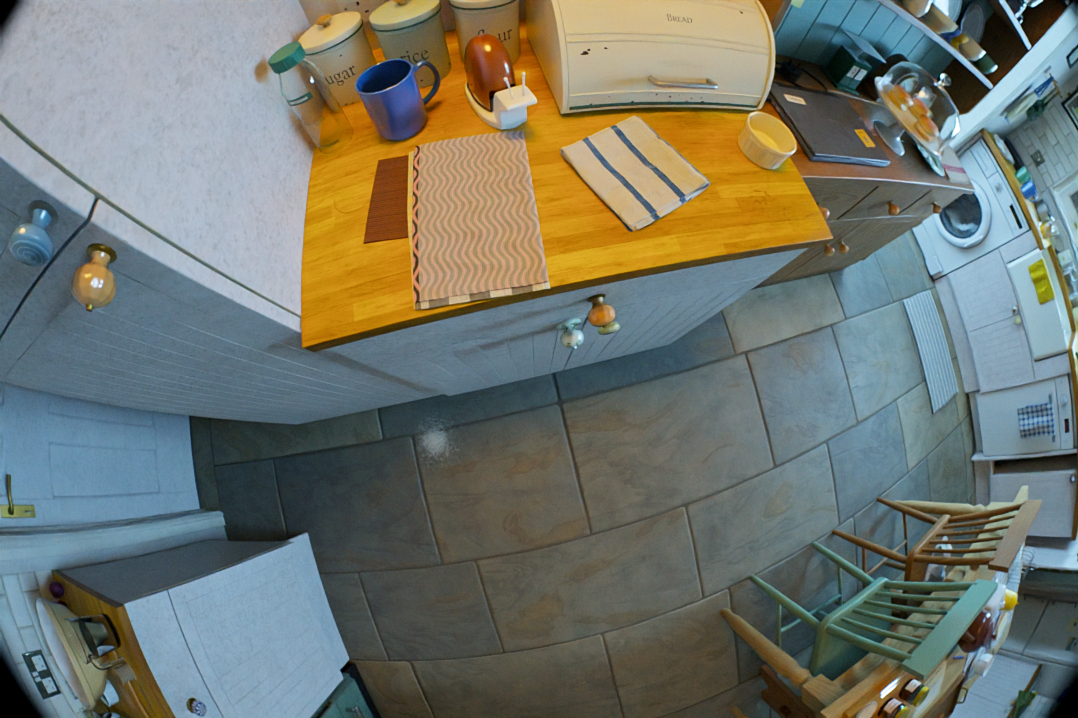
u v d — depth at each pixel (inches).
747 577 43.15
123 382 11.88
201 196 8.13
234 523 42.30
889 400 50.15
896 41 18.52
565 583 43.14
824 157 19.88
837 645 24.60
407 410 48.51
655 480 46.95
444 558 43.57
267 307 12.06
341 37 13.34
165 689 8.42
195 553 27.71
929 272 58.38
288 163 14.25
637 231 15.89
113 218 4.45
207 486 43.40
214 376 16.17
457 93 18.11
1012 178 25.59
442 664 38.98
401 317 14.63
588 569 43.71
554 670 39.34
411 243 15.35
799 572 42.84
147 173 5.48
